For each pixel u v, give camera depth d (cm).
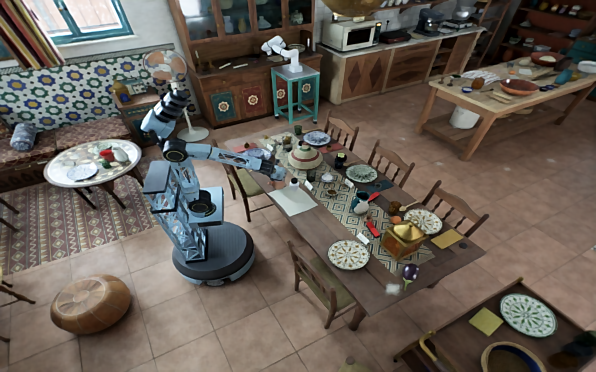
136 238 279.8
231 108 401.8
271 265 257.3
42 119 349.1
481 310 151.3
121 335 215.8
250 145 270.0
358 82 451.9
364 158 366.6
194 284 244.9
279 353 206.2
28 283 246.8
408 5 435.0
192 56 345.7
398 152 375.0
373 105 465.2
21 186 331.1
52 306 204.0
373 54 424.4
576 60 460.0
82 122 371.4
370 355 204.8
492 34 526.7
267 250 268.7
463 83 341.8
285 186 230.6
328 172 242.1
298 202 217.8
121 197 319.4
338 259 181.3
